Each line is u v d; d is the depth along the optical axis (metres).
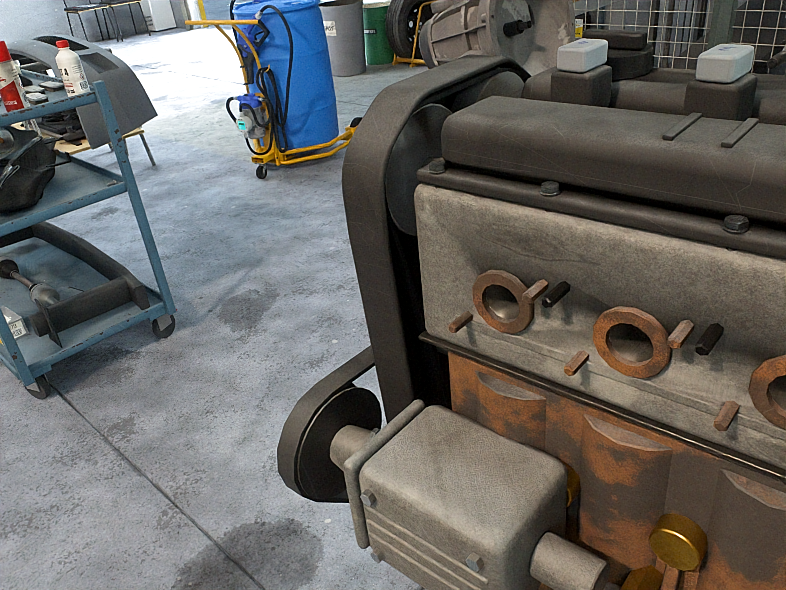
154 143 4.873
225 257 3.151
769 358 0.355
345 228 3.305
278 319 2.632
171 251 3.264
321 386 0.573
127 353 2.525
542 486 0.466
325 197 3.678
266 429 2.081
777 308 0.341
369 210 0.485
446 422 0.528
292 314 2.654
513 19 2.063
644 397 0.419
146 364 2.450
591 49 0.436
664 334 0.385
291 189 3.830
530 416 0.491
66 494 1.925
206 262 3.125
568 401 0.470
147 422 2.166
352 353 2.387
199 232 3.429
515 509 0.449
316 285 2.838
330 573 1.615
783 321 0.342
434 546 0.469
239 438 2.058
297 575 1.619
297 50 3.791
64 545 1.767
